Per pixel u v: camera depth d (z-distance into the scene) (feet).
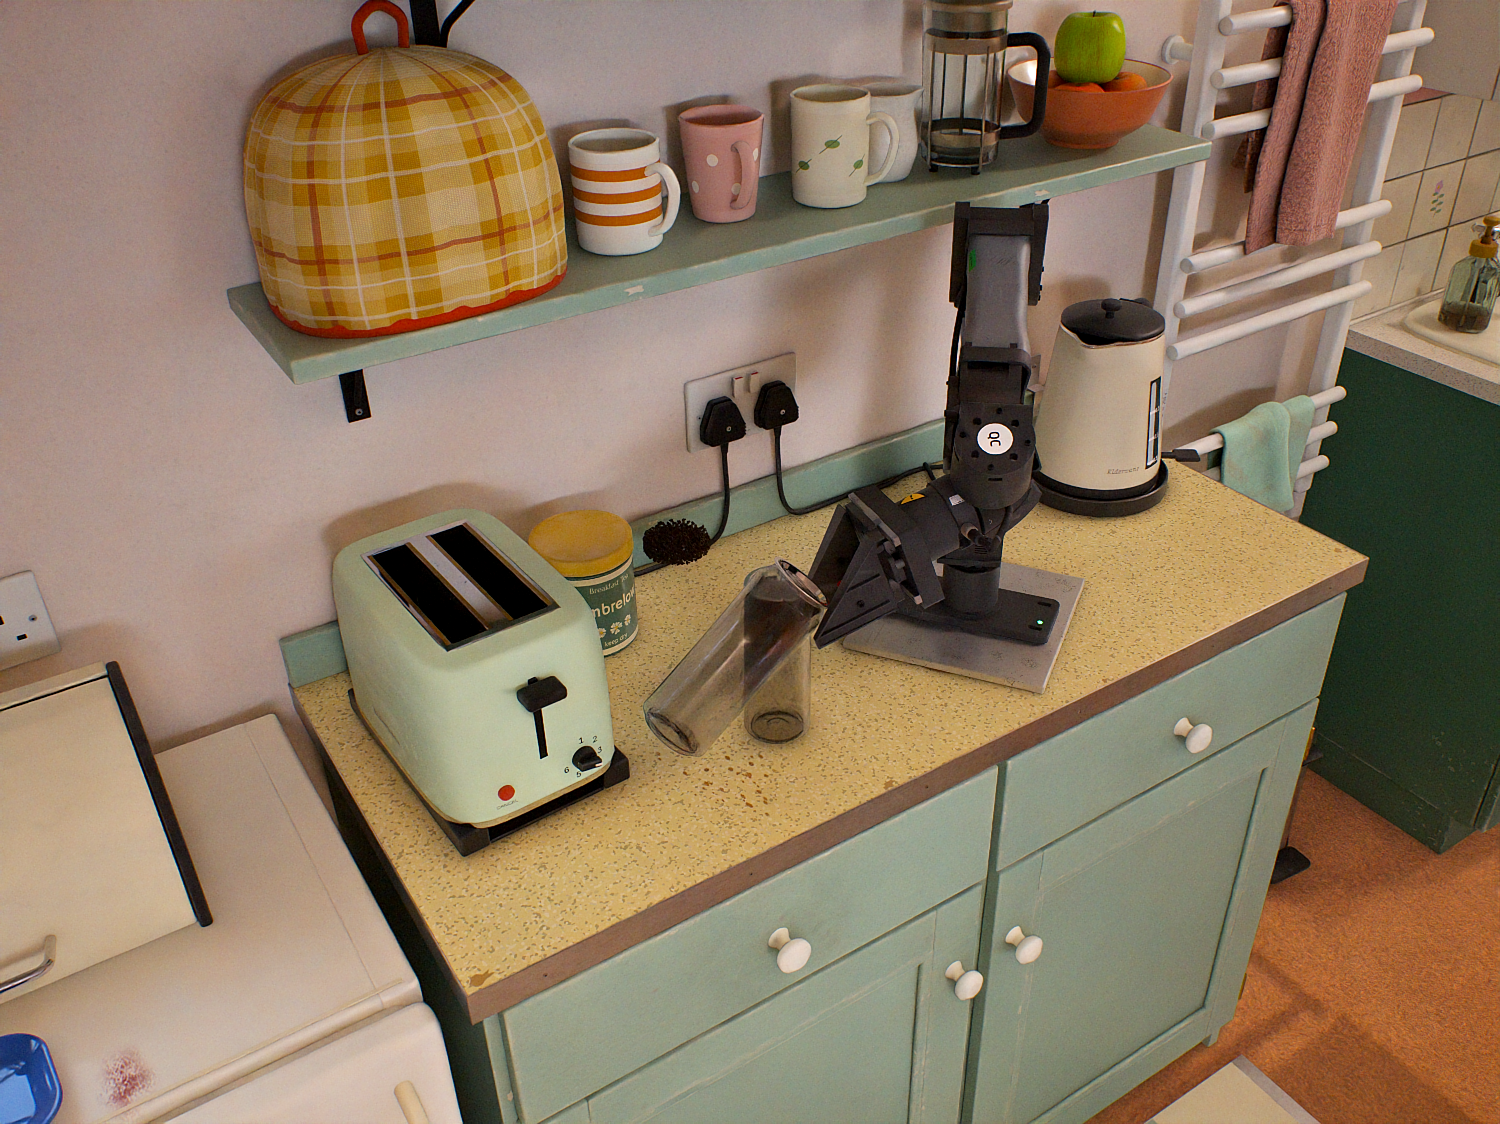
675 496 5.102
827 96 4.354
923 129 4.610
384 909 4.546
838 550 3.547
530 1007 3.530
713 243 4.064
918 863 4.261
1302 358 7.068
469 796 3.694
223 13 3.501
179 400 3.893
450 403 4.388
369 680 3.943
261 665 4.438
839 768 4.092
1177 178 5.599
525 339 4.435
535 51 4.012
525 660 3.597
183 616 4.205
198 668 4.315
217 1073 3.247
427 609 4.091
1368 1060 6.539
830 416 5.362
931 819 4.188
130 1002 3.431
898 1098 4.961
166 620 4.180
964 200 4.380
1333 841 7.805
